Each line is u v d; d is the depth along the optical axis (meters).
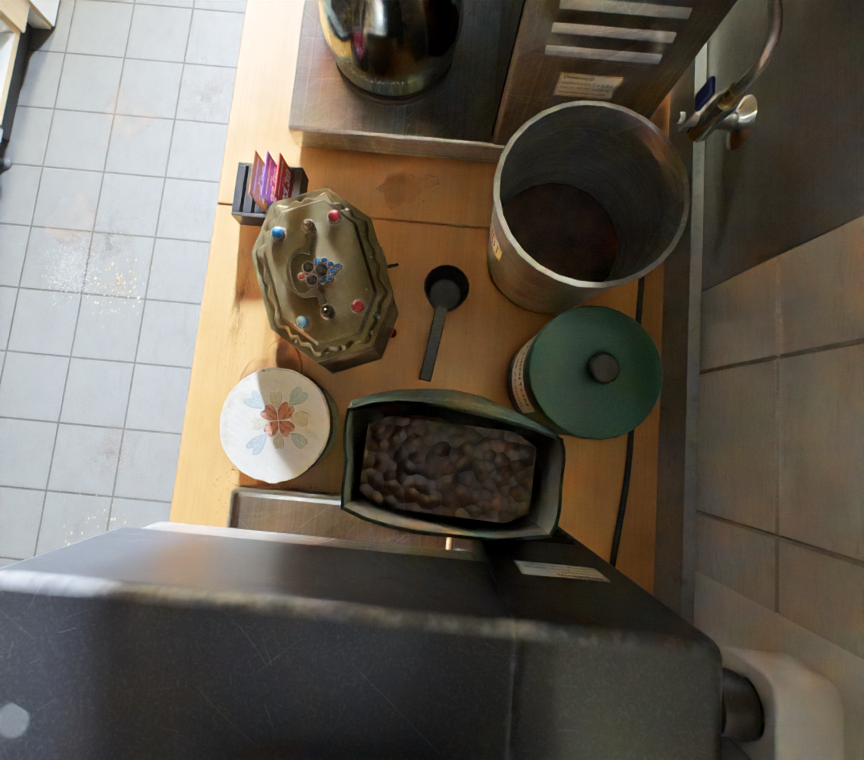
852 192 0.351
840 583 0.335
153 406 1.457
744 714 0.335
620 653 0.222
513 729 0.218
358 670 0.221
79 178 1.543
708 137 0.552
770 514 0.407
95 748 0.217
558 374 0.444
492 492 0.349
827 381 0.361
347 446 0.327
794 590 0.374
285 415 0.517
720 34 0.547
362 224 0.502
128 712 0.219
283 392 0.520
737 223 0.484
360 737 0.218
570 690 0.220
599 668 0.221
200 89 1.581
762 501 0.418
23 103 1.574
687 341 0.529
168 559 0.268
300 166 0.616
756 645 0.409
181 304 1.494
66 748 0.217
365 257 0.496
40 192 1.538
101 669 0.221
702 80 0.566
